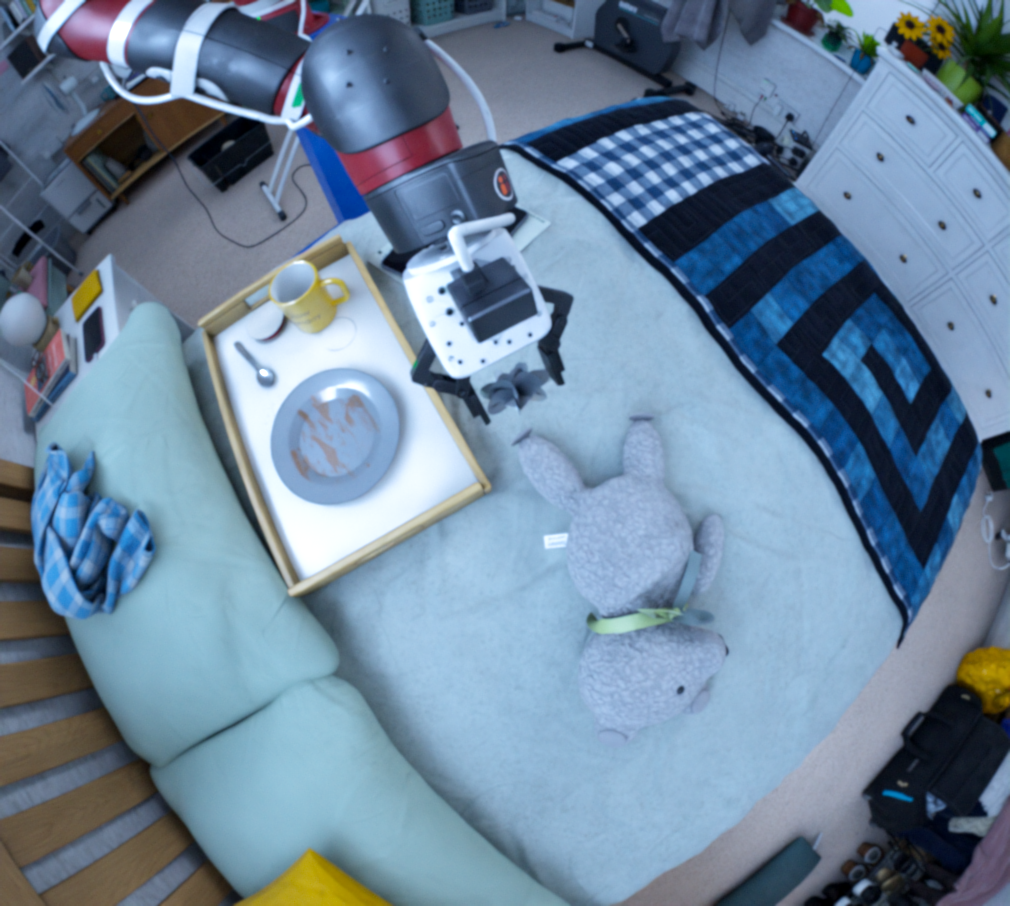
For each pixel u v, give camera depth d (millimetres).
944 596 1026
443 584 542
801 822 838
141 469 430
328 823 333
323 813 339
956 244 797
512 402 402
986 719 587
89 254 1420
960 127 481
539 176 724
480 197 226
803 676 500
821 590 538
